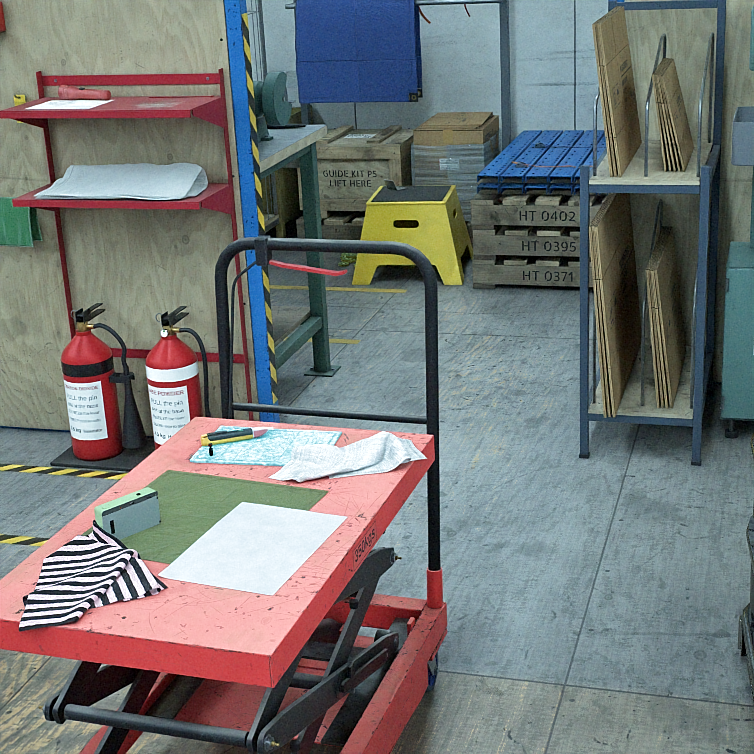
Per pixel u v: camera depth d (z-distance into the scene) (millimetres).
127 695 2501
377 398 4737
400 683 2661
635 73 4409
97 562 2266
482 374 4914
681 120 4050
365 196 6724
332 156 6682
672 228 4425
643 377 4077
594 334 4073
